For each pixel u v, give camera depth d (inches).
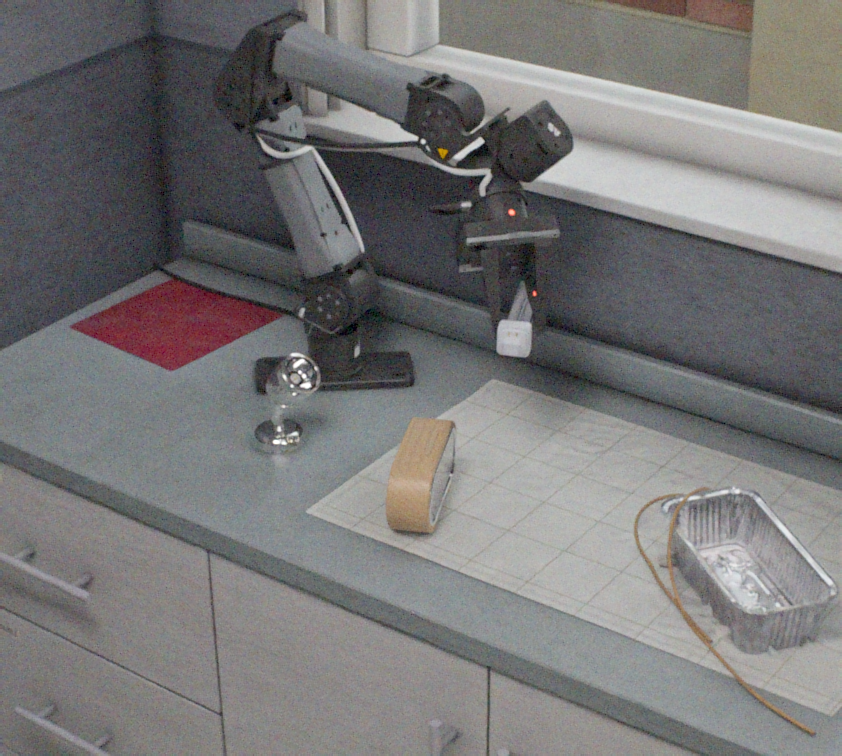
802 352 80.22
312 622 74.82
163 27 95.54
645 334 84.94
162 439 82.49
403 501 73.75
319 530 75.77
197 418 84.16
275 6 90.40
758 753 63.04
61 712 89.11
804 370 80.52
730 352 82.51
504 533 75.38
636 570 72.85
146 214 99.65
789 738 63.54
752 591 71.25
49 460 81.00
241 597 76.94
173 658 81.62
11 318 93.27
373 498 77.88
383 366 87.62
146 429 83.30
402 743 74.50
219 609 78.17
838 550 73.92
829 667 67.05
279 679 77.63
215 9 92.86
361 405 85.11
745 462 80.16
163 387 86.83
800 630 67.77
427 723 73.08
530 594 71.49
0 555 84.19
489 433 82.65
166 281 97.16
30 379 87.66
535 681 68.18
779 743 63.31
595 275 85.32
